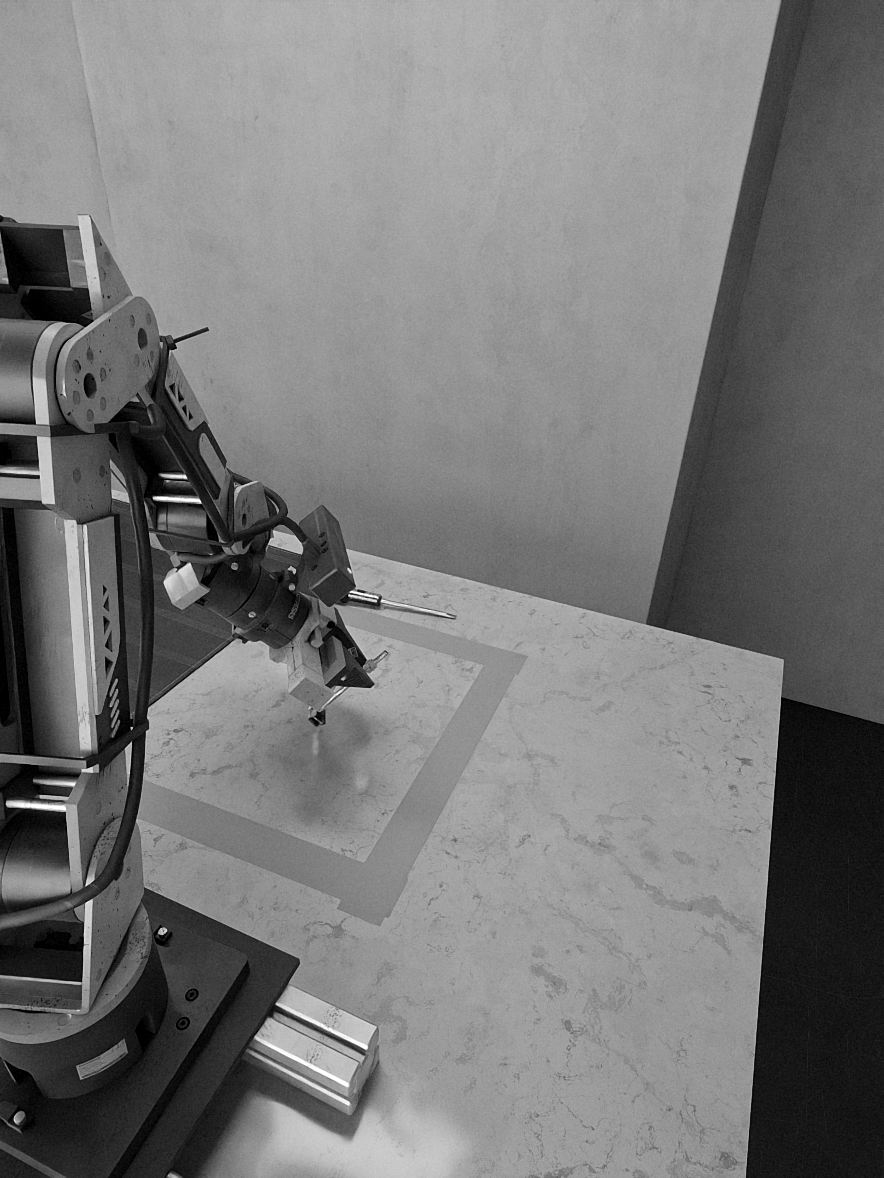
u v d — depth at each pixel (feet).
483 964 1.866
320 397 4.053
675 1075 1.663
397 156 3.293
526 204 3.179
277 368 4.073
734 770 2.460
